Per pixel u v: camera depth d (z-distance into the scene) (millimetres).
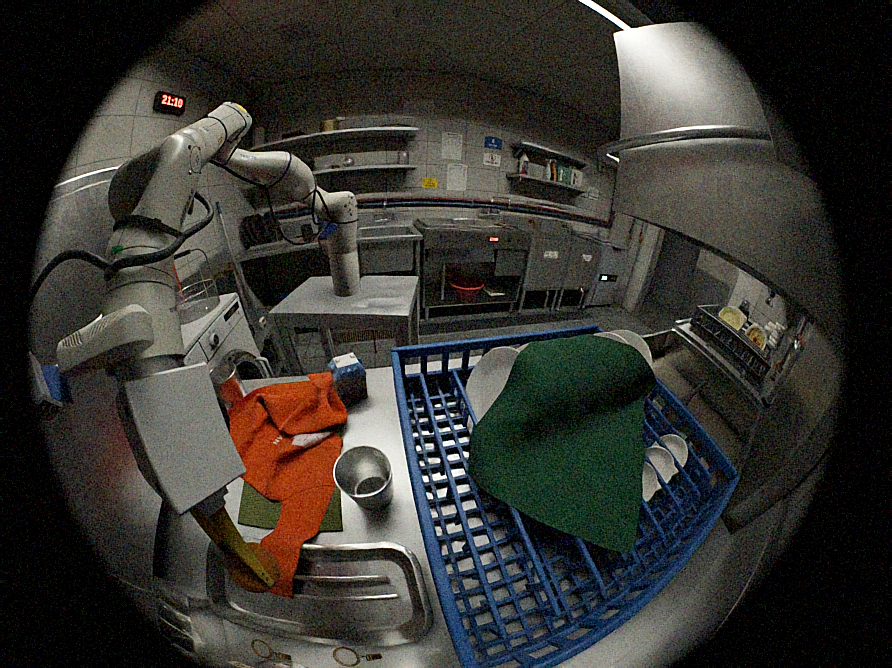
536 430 285
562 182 2216
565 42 653
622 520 183
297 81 1192
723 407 493
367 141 1789
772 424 182
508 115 1847
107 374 55
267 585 91
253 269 1929
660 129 238
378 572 198
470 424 388
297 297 745
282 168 374
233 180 1340
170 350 97
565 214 2648
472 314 2529
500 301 2446
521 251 2181
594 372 314
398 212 2255
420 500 212
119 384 60
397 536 245
